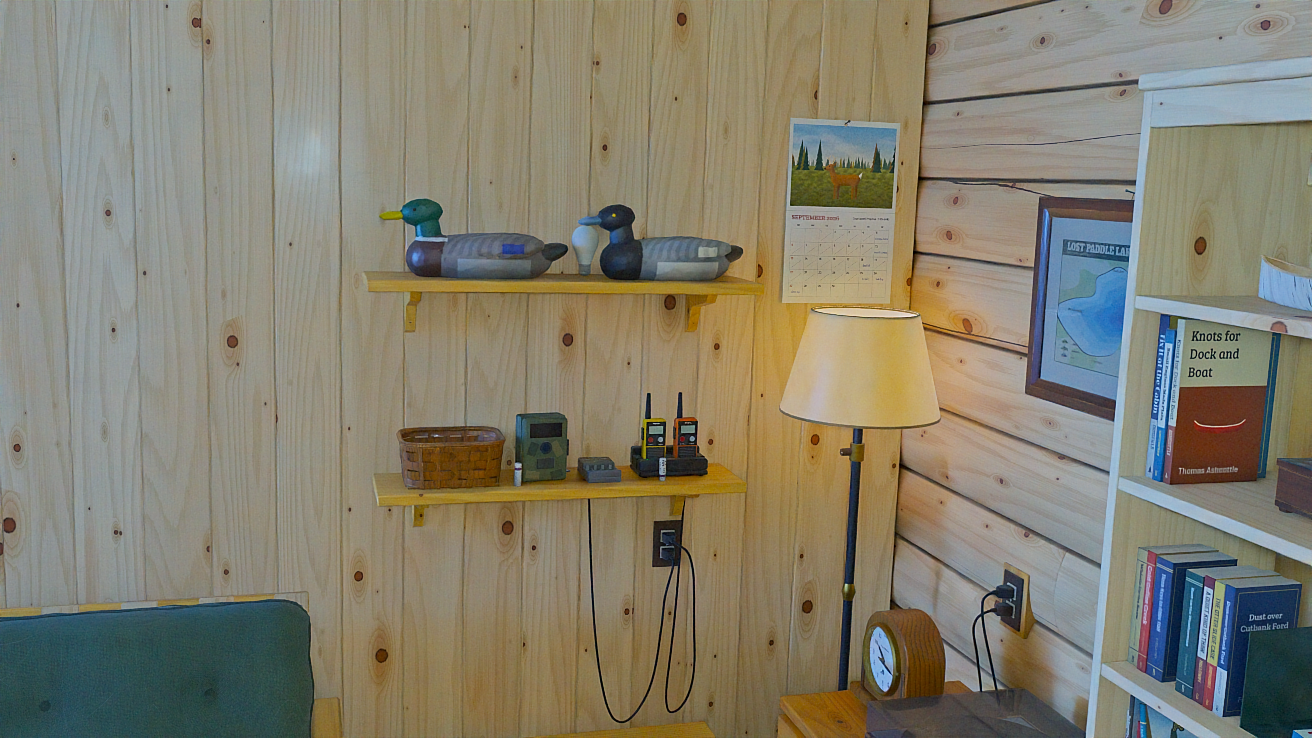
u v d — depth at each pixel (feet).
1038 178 8.246
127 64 8.038
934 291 9.476
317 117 8.407
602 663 9.597
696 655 9.807
